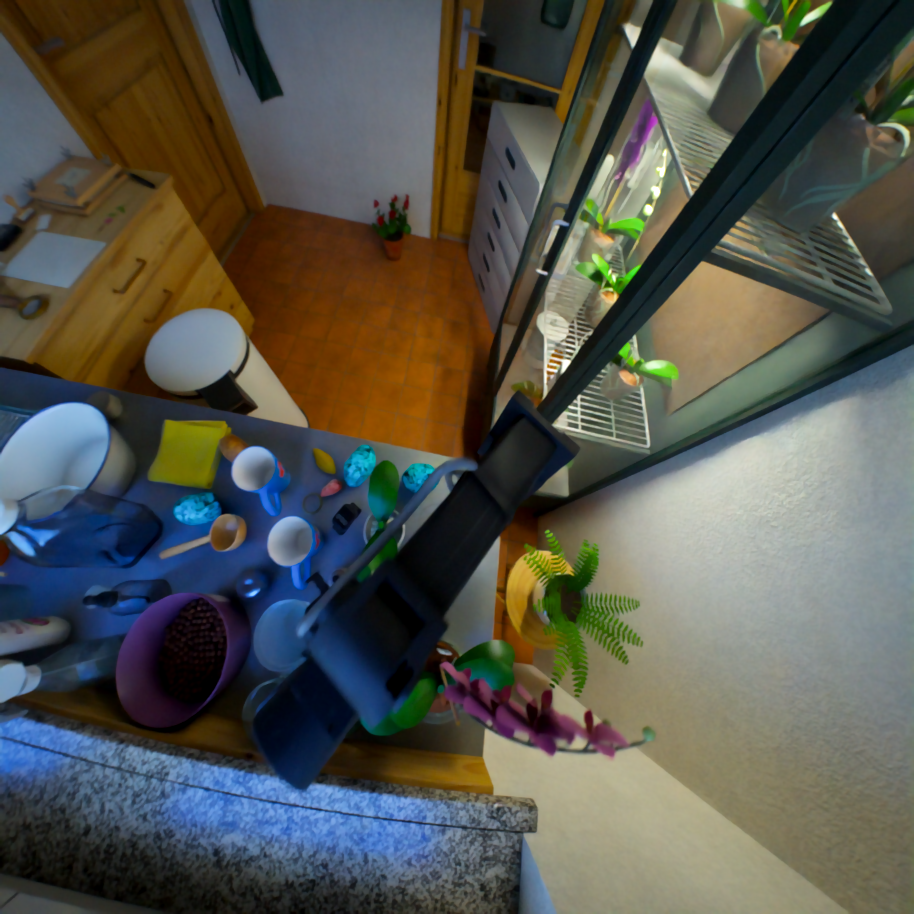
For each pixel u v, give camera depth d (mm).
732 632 529
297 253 2028
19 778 337
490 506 219
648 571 769
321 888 352
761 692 462
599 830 423
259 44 1363
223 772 378
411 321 1952
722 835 430
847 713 353
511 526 1579
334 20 1297
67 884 312
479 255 1989
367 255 2107
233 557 596
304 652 270
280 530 547
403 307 1984
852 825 323
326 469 676
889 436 356
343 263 2050
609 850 387
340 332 1847
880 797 306
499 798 423
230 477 648
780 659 444
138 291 1004
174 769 370
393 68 1437
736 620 526
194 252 1205
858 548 373
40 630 460
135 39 1145
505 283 1671
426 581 183
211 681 509
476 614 625
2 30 731
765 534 501
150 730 423
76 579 539
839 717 360
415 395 1767
